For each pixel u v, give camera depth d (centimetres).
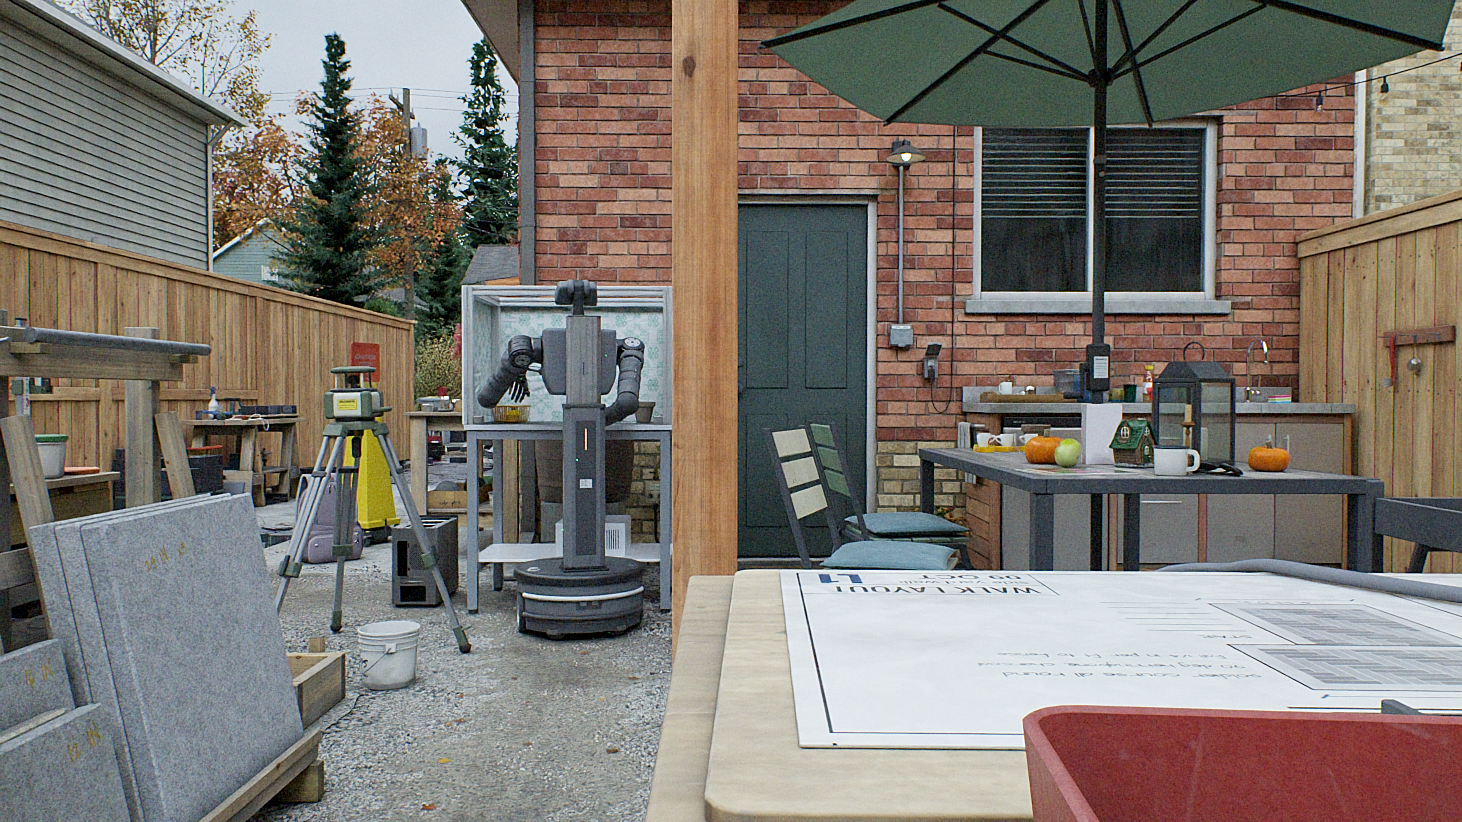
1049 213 716.1
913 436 597.7
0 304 660.2
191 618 212.0
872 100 416.4
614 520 484.3
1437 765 19.7
